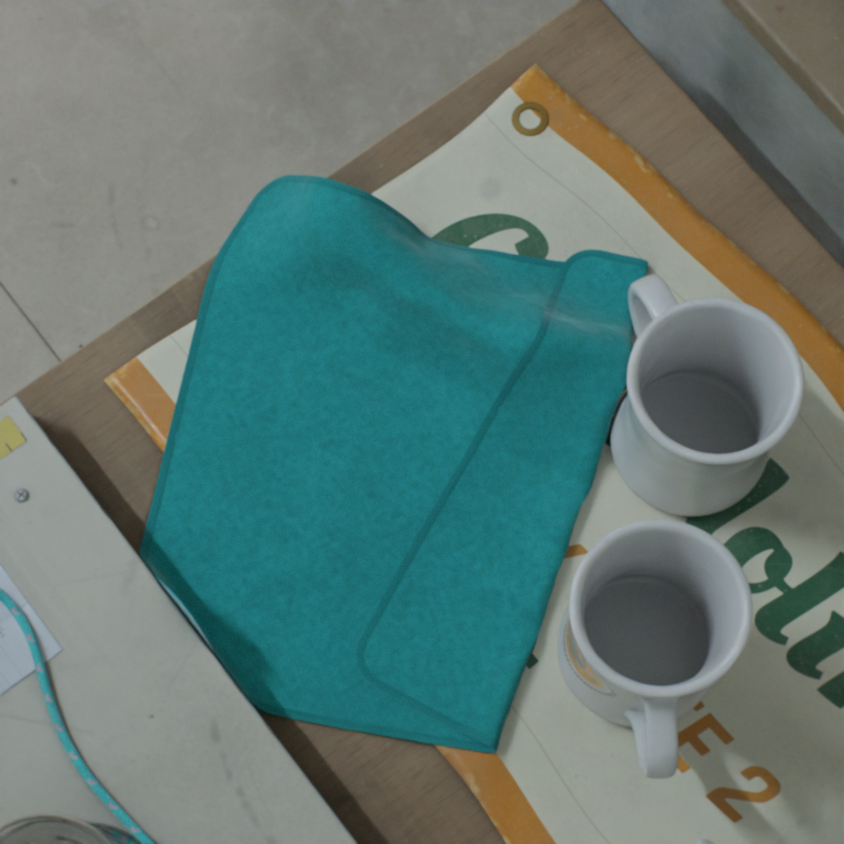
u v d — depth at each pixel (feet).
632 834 3.509
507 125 3.889
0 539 3.545
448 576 3.632
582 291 3.776
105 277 6.541
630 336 3.689
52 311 6.509
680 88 3.919
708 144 3.883
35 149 6.671
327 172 6.643
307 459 3.700
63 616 3.506
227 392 3.731
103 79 6.742
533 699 3.574
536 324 3.639
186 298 3.798
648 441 3.390
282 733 3.565
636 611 3.590
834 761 3.543
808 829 3.509
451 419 3.714
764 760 3.545
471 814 3.523
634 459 3.561
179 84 6.736
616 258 3.804
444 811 3.525
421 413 3.721
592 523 3.668
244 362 3.748
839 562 3.644
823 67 3.640
